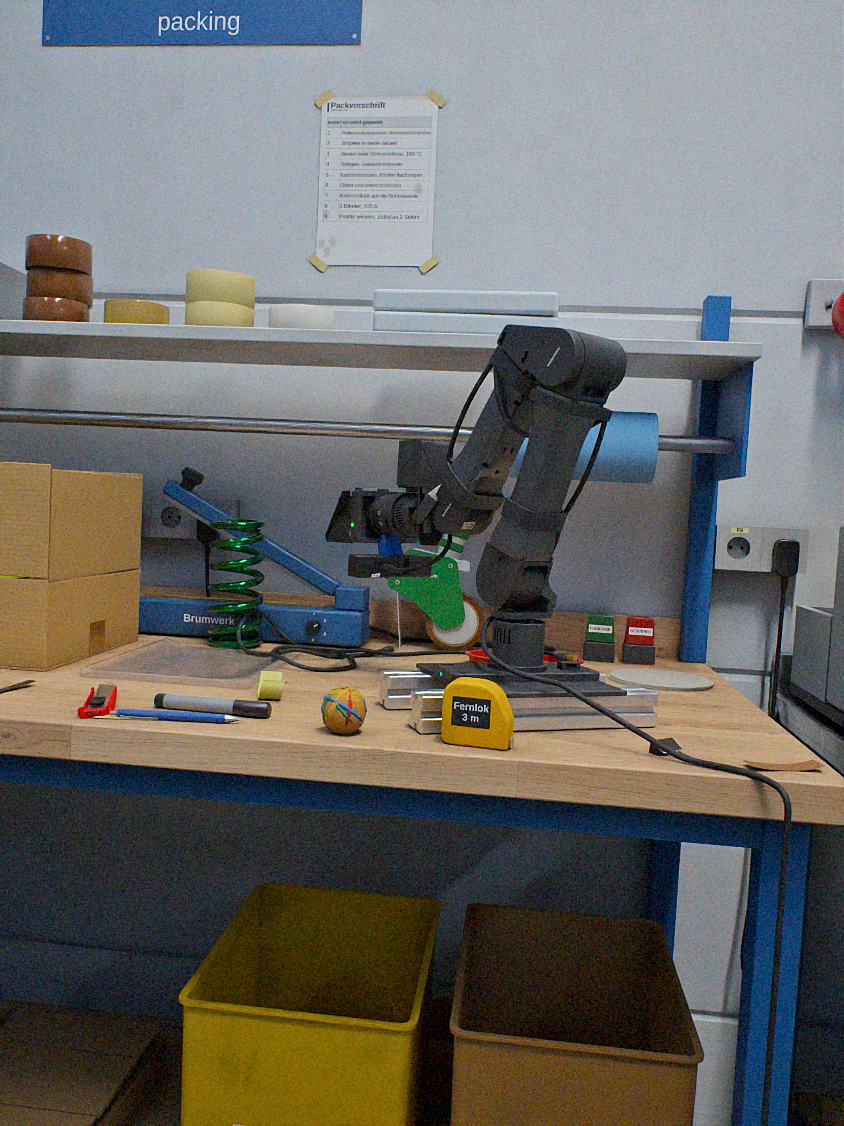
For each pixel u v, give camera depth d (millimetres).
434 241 1692
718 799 905
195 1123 1147
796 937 950
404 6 1676
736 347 1351
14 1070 1424
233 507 1718
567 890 1727
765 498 1650
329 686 1242
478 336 1392
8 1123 1305
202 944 1814
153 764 969
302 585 1754
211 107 1726
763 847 950
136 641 1537
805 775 919
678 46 1626
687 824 957
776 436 1642
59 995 1854
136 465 1778
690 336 1650
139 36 1731
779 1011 956
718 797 905
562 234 1666
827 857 1670
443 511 1190
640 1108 1082
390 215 1697
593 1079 1086
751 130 1620
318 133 1706
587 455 1431
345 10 1685
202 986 1206
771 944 953
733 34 1615
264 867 1791
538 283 1675
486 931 1454
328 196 1708
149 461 1775
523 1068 1095
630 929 1428
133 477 1485
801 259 1622
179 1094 1528
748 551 1616
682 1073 1074
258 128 1718
